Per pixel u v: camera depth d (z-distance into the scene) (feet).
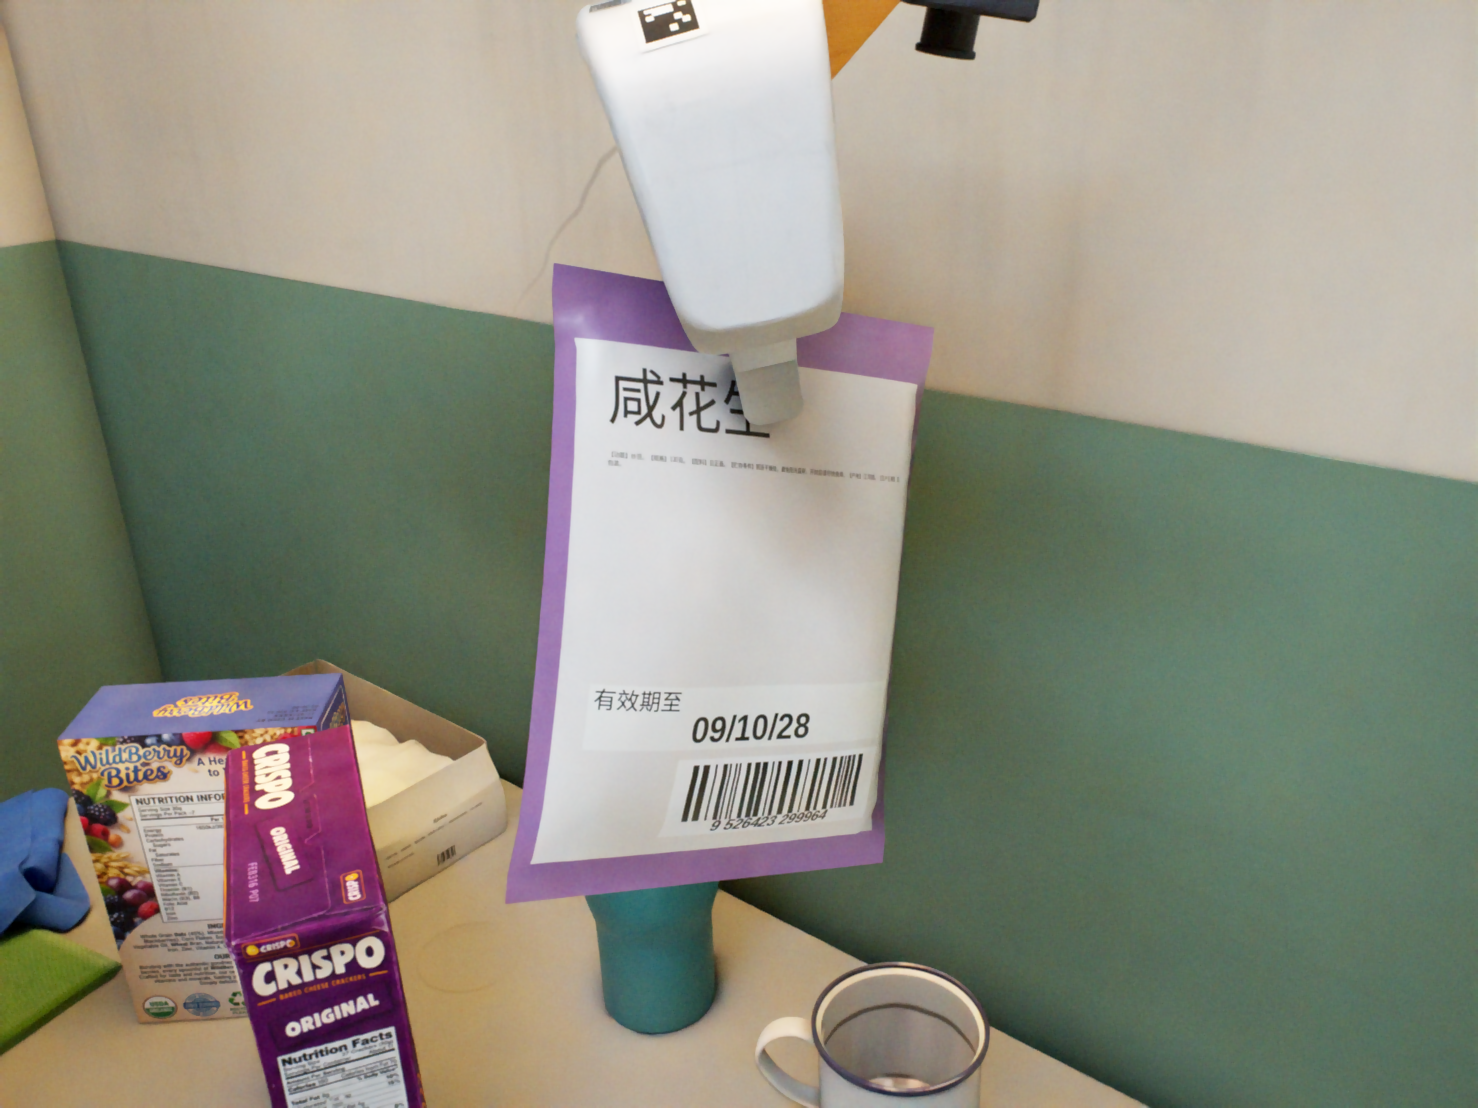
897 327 1.376
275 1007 1.737
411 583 3.312
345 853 1.844
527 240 2.597
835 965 2.591
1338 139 1.572
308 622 3.759
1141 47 1.688
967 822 2.331
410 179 2.777
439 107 2.638
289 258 3.193
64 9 3.516
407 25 2.618
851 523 1.302
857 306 2.121
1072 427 1.930
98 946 2.739
